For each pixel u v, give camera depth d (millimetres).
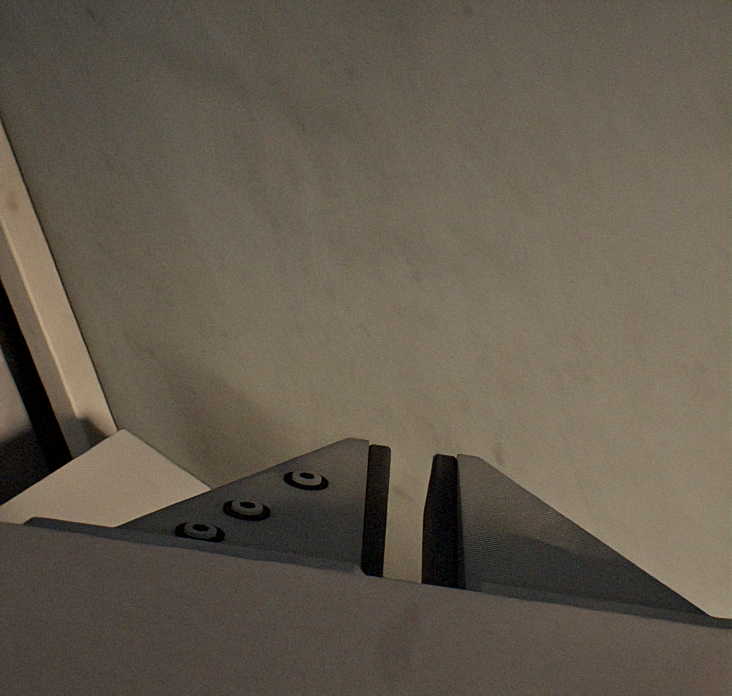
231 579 110
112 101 629
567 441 511
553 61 425
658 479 484
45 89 670
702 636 112
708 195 407
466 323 520
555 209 456
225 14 535
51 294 759
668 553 500
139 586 108
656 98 403
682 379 452
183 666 101
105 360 773
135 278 698
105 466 712
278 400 653
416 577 640
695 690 107
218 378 685
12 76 688
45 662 99
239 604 108
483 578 138
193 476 696
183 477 696
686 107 397
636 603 137
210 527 138
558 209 455
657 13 388
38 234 746
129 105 620
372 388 589
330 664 103
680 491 479
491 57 443
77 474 712
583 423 499
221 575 110
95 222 700
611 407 484
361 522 144
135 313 717
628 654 109
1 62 689
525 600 113
